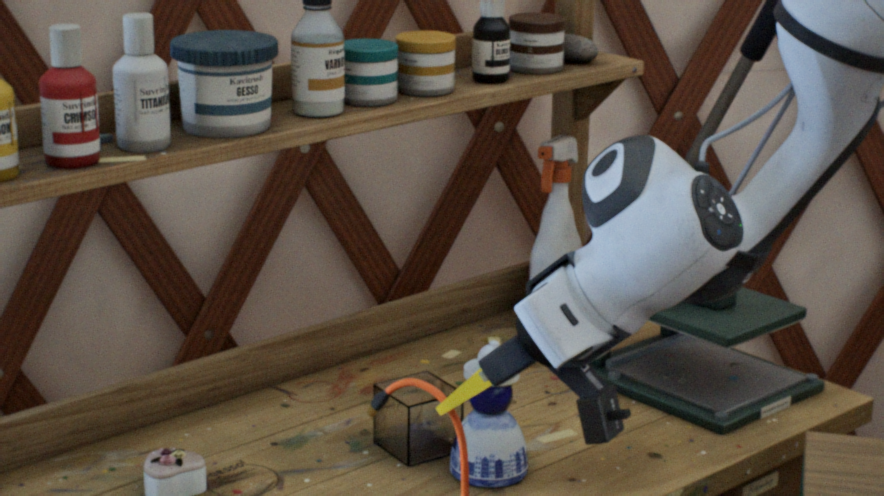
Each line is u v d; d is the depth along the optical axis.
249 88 1.834
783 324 2.053
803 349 2.749
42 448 1.899
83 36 2.173
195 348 2.341
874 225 2.736
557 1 2.311
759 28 1.931
